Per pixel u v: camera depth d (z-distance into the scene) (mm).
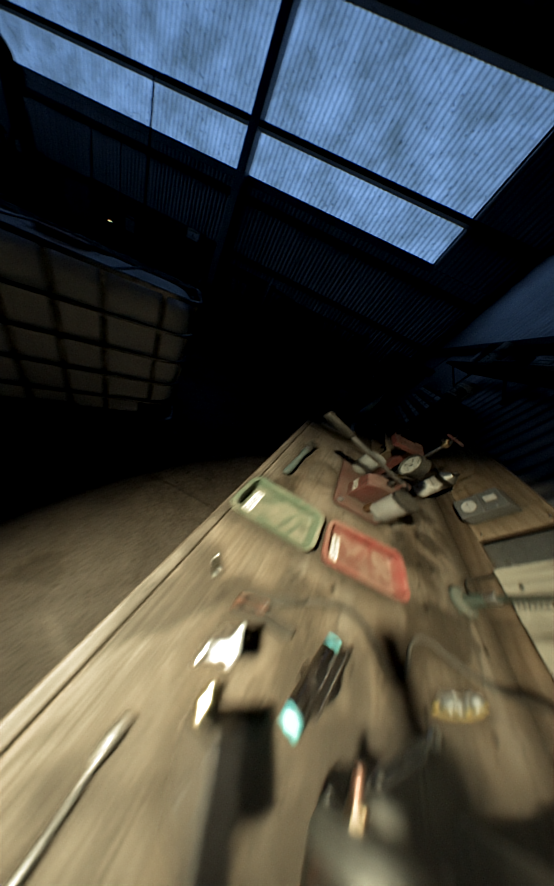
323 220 2945
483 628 428
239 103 2627
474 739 279
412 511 459
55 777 158
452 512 727
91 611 724
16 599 679
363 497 578
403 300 3136
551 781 277
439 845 203
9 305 836
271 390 3372
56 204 4033
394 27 2057
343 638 311
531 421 887
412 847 145
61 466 1074
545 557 468
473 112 2160
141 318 1000
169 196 3385
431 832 207
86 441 1249
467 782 244
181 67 2620
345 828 143
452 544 627
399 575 422
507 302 2305
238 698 225
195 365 2906
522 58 1890
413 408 1306
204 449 1614
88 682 196
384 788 217
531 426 880
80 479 1061
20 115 1421
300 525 445
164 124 2958
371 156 2525
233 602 291
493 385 1326
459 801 230
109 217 3665
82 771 164
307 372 3298
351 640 313
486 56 1961
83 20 2676
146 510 1071
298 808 188
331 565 401
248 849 166
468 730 284
